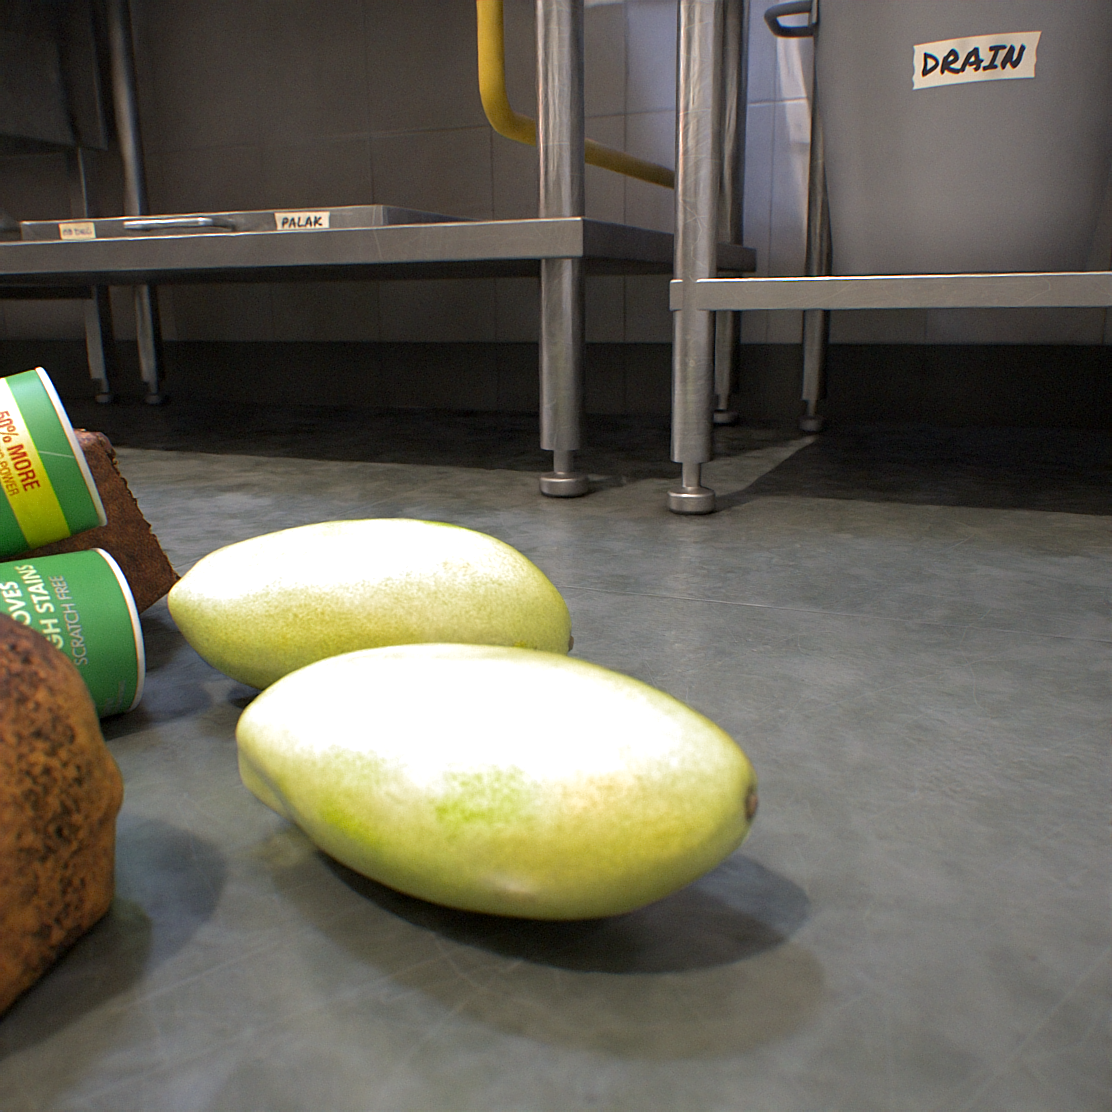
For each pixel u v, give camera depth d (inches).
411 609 15.04
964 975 9.90
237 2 62.83
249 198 65.52
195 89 65.31
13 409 15.30
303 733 10.78
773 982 9.83
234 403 68.33
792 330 54.47
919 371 52.51
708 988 9.76
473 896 9.75
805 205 52.88
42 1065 8.87
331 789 10.32
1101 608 21.44
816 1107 8.31
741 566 25.15
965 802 13.29
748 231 54.24
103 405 68.01
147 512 32.58
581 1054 8.92
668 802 9.26
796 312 54.19
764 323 54.95
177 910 11.12
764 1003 9.54
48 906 9.66
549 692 9.83
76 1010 9.56
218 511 32.60
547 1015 9.41
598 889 9.33
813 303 28.45
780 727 15.68
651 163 46.44
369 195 62.24
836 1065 8.76
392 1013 9.47
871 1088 8.50
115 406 67.23
